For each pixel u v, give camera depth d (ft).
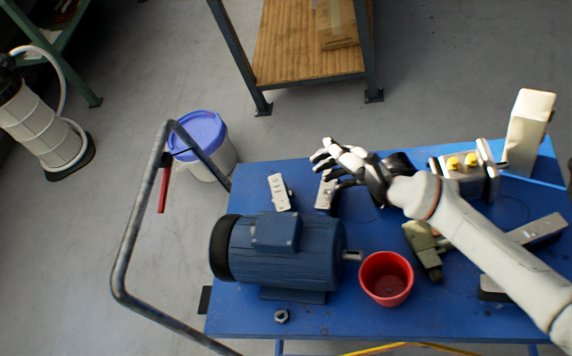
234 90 8.806
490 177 3.089
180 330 3.442
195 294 6.435
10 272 7.635
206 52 9.798
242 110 8.410
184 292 6.503
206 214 7.219
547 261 3.023
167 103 9.138
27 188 8.783
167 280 6.698
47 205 8.348
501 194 3.389
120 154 8.623
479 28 7.973
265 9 8.862
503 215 3.290
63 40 8.970
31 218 8.262
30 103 7.696
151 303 6.545
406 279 3.093
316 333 3.163
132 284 6.826
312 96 8.122
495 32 7.812
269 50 8.072
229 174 7.579
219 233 3.160
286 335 3.227
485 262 2.068
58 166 8.622
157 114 9.020
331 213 3.527
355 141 7.258
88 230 7.709
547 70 7.039
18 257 7.786
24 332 6.851
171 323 3.336
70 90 10.381
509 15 7.958
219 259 3.121
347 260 3.081
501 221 3.268
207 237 6.953
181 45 10.219
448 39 8.024
